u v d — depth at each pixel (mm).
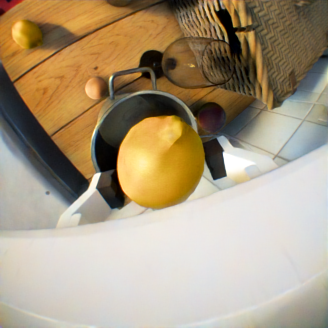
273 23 274
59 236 50
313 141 377
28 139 316
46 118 310
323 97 480
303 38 340
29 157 282
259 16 253
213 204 53
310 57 373
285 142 419
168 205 85
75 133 348
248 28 249
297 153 374
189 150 79
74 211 72
